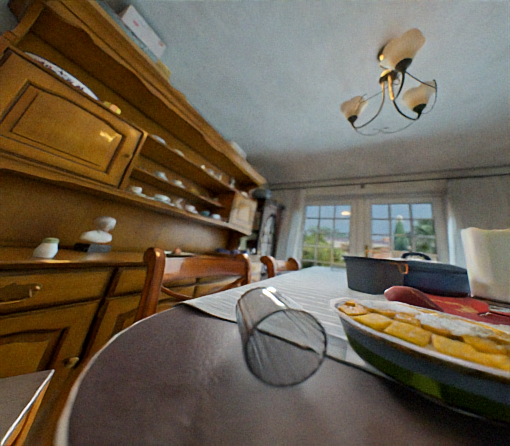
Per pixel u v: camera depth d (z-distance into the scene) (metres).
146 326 0.188
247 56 1.057
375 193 2.376
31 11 0.603
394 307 0.206
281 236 2.548
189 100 1.426
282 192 2.763
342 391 0.125
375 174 2.309
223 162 1.650
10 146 0.531
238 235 1.958
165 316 0.218
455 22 0.820
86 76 0.871
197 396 0.108
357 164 2.114
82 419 0.088
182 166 1.218
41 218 0.758
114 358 0.134
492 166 1.880
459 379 0.115
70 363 0.499
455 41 0.888
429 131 1.489
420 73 1.051
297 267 1.168
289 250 2.365
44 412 0.099
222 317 0.230
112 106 0.769
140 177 1.040
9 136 0.534
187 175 1.370
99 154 0.723
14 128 0.537
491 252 0.374
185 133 1.273
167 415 0.094
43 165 0.592
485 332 0.151
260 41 0.974
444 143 1.612
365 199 2.446
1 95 0.514
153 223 1.201
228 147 1.447
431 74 1.051
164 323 0.199
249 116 1.531
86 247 0.781
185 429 0.088
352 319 0.182
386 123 1.452
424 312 0.207
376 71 1.065
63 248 0.811
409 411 0.113
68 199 0.829
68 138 0.641
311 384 0.128
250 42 0.984
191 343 0.165
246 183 2.116
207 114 1.558
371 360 0.155
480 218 1.704
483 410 0.111
